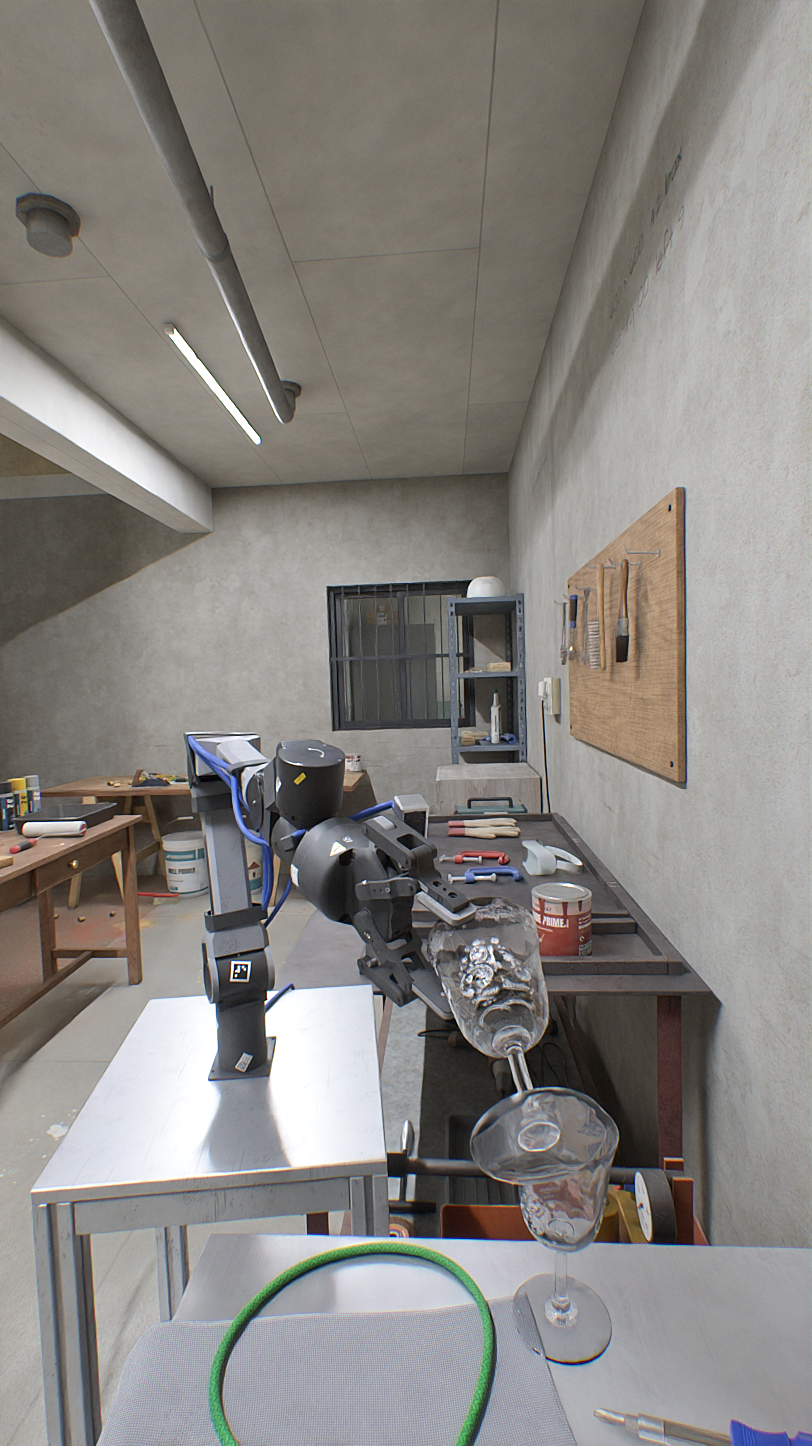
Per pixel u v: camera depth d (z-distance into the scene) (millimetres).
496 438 3830
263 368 2514
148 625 4690
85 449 2984
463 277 2293
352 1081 841
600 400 1838
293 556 4590
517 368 2976
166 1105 804
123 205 1903
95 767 4782
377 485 4521
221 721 4697
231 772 716
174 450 3859
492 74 1528
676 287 1232
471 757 4592
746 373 961
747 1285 514
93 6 1163
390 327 2600
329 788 560
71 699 4763
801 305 811
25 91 1534
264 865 906
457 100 1593
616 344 1658
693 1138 1266
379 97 1579
